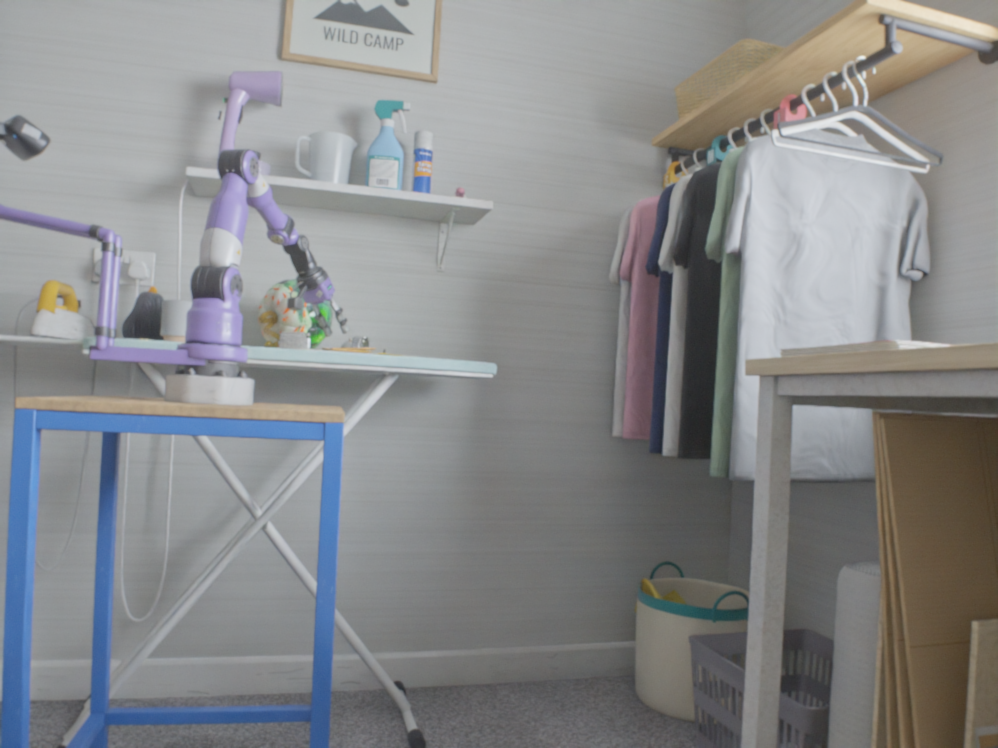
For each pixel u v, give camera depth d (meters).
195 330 1.275
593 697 2.024
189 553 1.896
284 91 1.985
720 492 2.315
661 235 1.823
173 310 1.568
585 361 2.202
